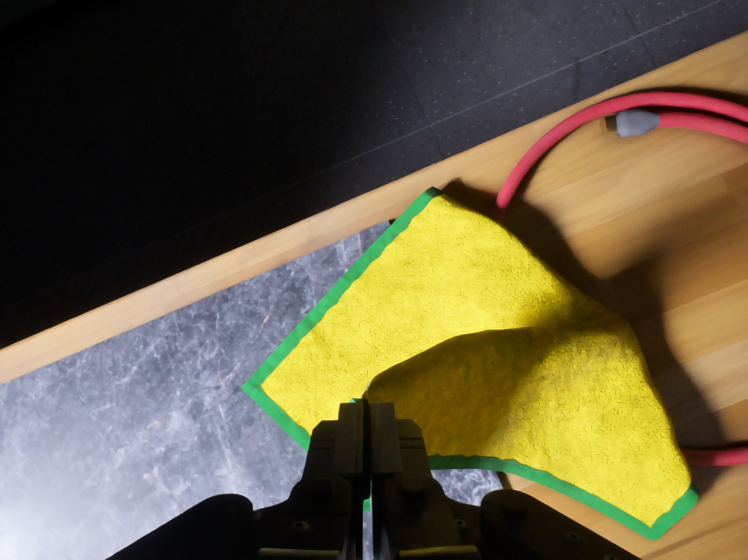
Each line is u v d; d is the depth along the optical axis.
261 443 0.252
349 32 1.307
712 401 0.238
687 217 0.250
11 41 1.393
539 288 0.239
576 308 0.241
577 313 0.241
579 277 0.251
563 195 0.257
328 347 0.253
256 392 0.253
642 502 0.228
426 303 0.249
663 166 0.254
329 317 0.255
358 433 0.113
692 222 0.249
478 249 0.242
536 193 0.258
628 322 0.246
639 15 1.245
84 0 1.389
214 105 1.315
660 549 0.233
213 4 1.352
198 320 0.263
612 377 0.228
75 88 1.357
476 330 0.241
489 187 0.260
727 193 0.250
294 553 0.068
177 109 1.323
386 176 1.251
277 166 1.279
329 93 1.291
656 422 0.224
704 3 1.234
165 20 1.359
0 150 1.354
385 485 0.092
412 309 0.250
